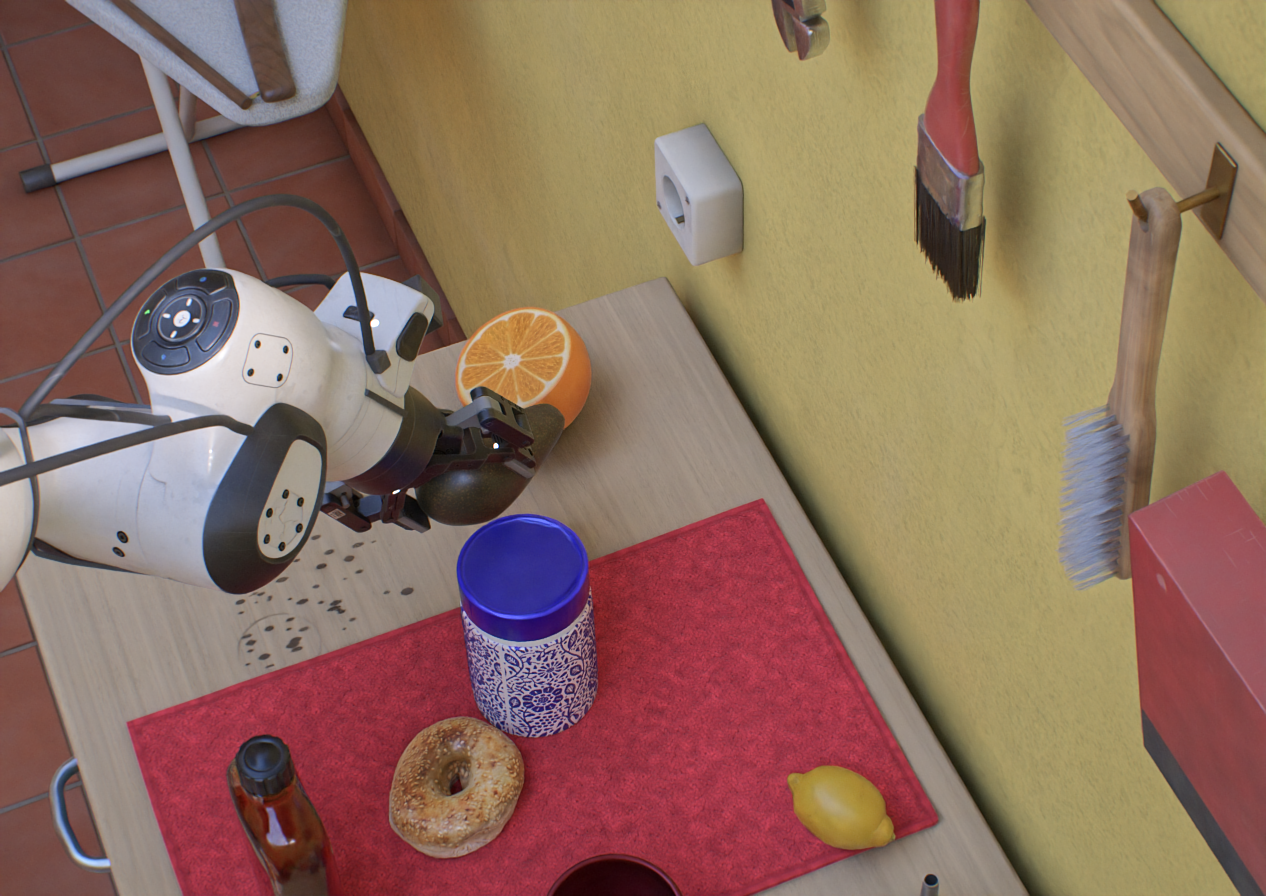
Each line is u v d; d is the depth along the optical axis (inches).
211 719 66.55
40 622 68.90
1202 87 41.21
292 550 56.56
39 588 69.64
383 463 60.73
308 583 69.51
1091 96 46.20
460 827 62.88
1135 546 43.70
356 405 58.41
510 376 70.72
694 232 68.82
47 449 56.39
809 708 66.27
